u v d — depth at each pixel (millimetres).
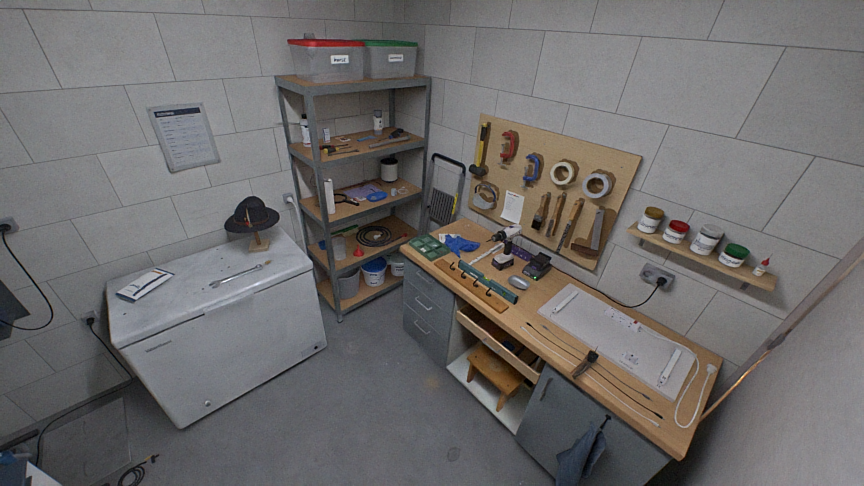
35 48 1309
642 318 1626
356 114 2421
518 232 1817
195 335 1685
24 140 1400
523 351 1781
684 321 1515
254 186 2161
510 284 1791
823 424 712
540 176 1789
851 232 1035
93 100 1489
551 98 1637
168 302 1644
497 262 1890
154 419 1962
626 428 1260
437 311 2037
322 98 2200
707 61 1160
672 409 1230
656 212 1381
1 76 1282
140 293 1638
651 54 1275
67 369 1899
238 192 2110
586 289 1794
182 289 1726
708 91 1186
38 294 1661
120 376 2122
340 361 2367
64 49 1362
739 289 1314
